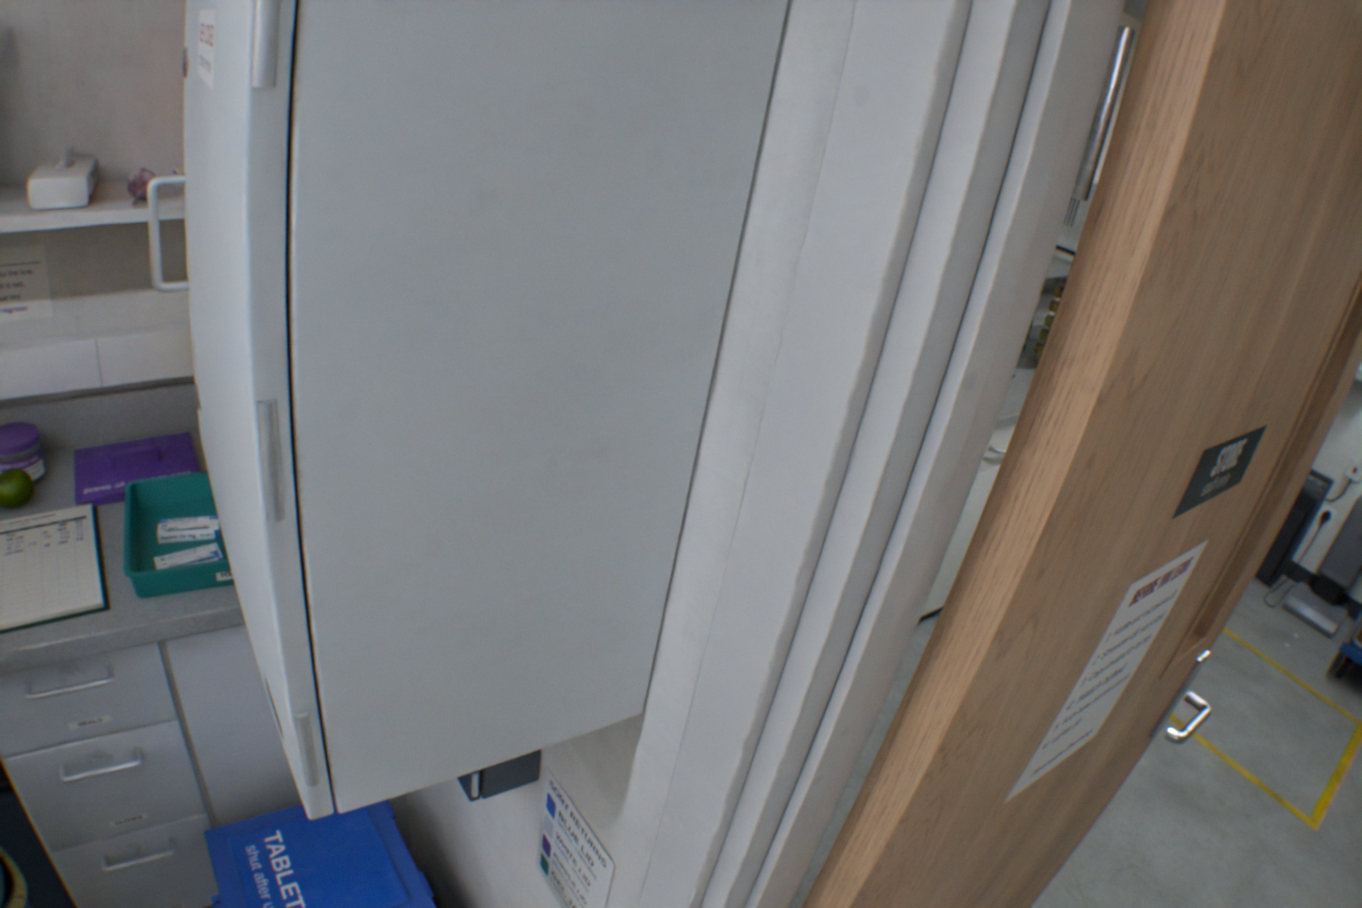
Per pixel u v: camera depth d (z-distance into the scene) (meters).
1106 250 0.415
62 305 1.282
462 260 0.401
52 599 1.021
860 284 0.410
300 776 0.501
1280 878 2.007
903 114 0.369
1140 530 0.606
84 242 1.259
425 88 0.347
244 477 0.453
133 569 1.098
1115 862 2.037
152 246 0.760
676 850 0.651
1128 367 0.442
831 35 0.416
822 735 0.543
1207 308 0.481
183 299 1.424
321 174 0.339
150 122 1.236
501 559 0.512
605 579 0.578
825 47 0.421
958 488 0.496
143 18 1.144
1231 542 0.882
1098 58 0.377
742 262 0.506
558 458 0.500
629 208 0.443
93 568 1.101
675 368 0.520
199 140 0.548
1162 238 0.396
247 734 1.276
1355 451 3.418
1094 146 0.403
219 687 1.202
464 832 1.263
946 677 0.551
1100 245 0.418
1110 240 0.412
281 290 0.354
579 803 0.841
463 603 0.511
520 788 0.989
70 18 1.075
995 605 0.510
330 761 0.509
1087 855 2.055
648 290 0.478
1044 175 0.375
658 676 0.662
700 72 0.425
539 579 0.540
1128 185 0.397
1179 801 2.274
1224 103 0.374
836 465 0.449
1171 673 1.057
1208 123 0.372
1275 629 3.291
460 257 0.400
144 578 1.071
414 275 0.390
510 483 0.488
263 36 0.292
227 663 1.192
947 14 0.338
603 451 0.519
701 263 0.491
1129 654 0.802
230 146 0.359
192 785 1.250
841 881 0.670
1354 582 3.303
